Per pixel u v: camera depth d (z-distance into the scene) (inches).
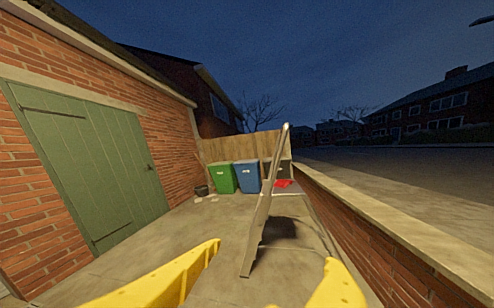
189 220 59.05
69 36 39.61
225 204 72.83
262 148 97.35
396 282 18.90
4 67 30.51
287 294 25.47
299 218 51.20
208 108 171.24
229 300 25.51
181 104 95.60
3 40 30.92
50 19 35.93
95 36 43.09
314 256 33.34
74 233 37.35
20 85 32.30
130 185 53.87
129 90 58.97
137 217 54.80
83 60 44.68
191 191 92.94
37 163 33.02
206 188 89.94
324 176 47.38
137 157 58.37
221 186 87.46
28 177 31.54
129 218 51.80
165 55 153.48
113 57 50.51
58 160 36.45
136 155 58.05
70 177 38.17
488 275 10.85
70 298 29.28
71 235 36.76
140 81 65.09
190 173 94.55
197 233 48.55
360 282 26.20
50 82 36.94
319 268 30.02
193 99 99.40
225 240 43.03
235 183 93.86
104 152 46.90
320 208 46.91
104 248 43.28
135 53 158.94
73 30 40.25
